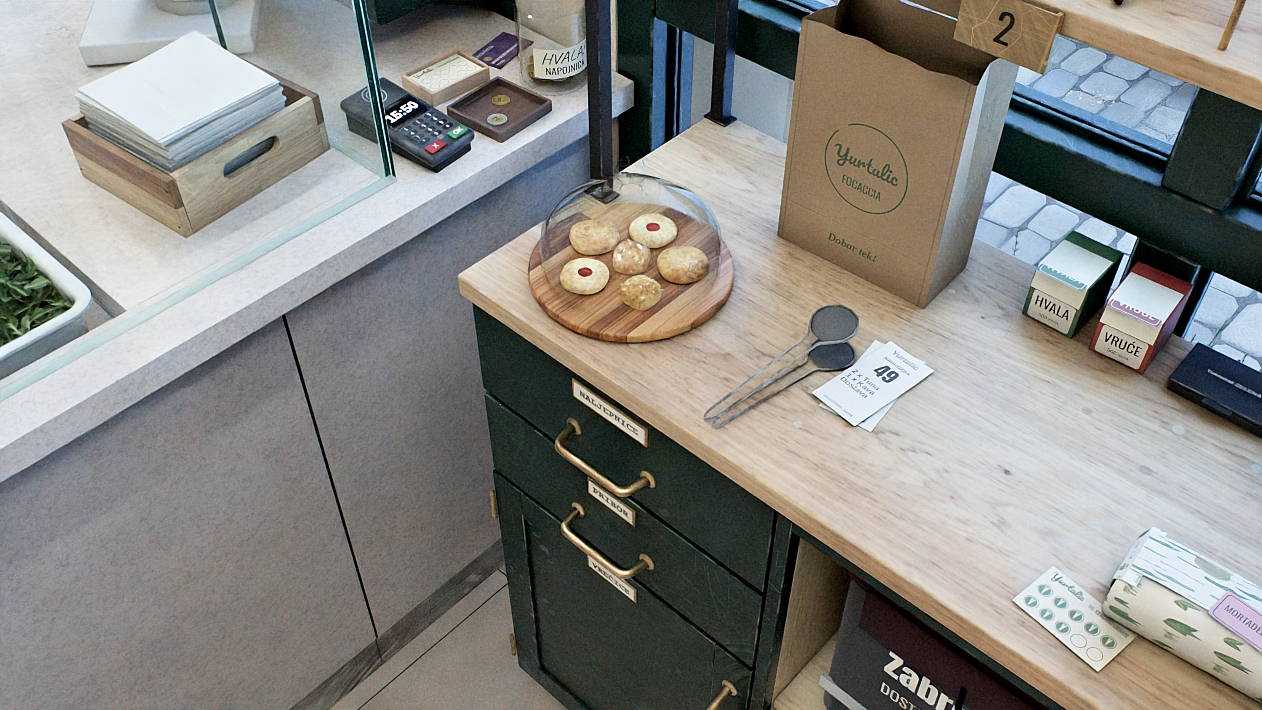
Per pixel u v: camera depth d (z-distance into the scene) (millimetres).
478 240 1573
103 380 1172
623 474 1248
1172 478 1058
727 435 1094
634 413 1163
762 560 1141
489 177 1449
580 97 1548
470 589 2042
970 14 875
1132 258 1198
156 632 1474
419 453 1712
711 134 1451
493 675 1934
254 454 1449
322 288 1326
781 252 1286
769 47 1387
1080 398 1129
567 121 1511
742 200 1354
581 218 1307
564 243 1275
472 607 2028
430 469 1754
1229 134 1058
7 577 1253
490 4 1719
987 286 1246
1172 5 829
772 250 1289
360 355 1507
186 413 1331
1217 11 823
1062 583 974
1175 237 1148
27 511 1230
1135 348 1139
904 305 1224
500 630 1995
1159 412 1116
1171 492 1046
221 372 1341
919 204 1144
